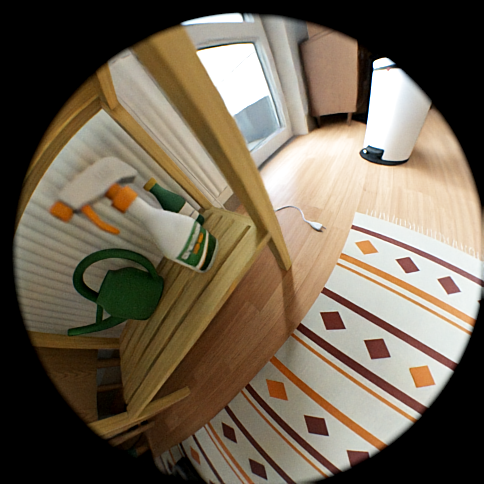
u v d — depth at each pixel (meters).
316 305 0.296
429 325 0.124
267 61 0.383
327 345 0.235
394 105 0.169
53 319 0.140
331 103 0.550
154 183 0.193
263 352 0.298
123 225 0.260
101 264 0.240
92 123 0.105
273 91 0.568
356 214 0.346
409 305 0.170
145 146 0.176
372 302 0.226
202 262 0.196
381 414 0.094
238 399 0.244
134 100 0.136
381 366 0.149
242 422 0.200
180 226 0.158
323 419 0.144
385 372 0.138
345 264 0.304
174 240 0.150
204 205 0.356
